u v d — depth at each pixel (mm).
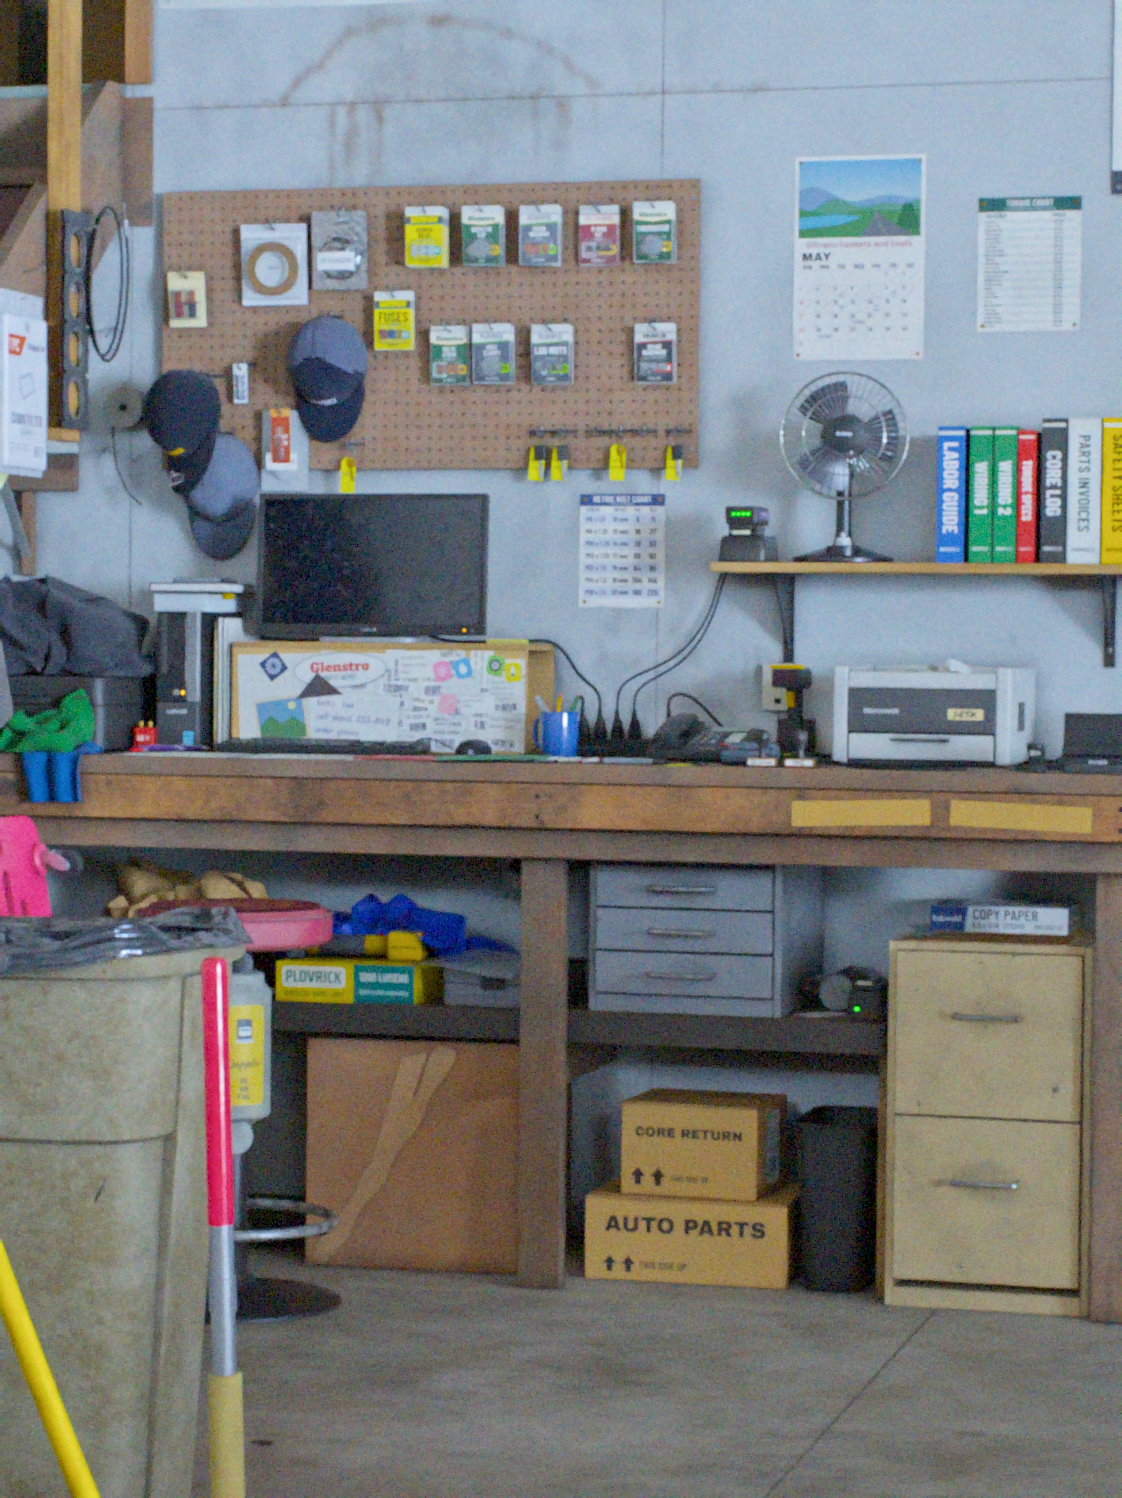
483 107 7693
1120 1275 6808
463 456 7696
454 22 7706
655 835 6993
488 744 7323
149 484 7920
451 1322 6756
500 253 7622
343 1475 5510
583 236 7596
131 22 7889
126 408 7886
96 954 4671
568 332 7597
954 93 7420
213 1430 3959
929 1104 6940
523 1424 5882
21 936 5154
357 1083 7329
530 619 7692
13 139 7941
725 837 6955
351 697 7556
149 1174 4779
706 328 7573
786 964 7149
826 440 7284
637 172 7605
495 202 7664
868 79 7467
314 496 7640
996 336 7408
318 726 7578
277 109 7819
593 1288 7127
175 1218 4821
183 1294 4883
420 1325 6723
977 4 7403
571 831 7038
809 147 7504
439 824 7071
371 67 7759
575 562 7662
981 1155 6915
